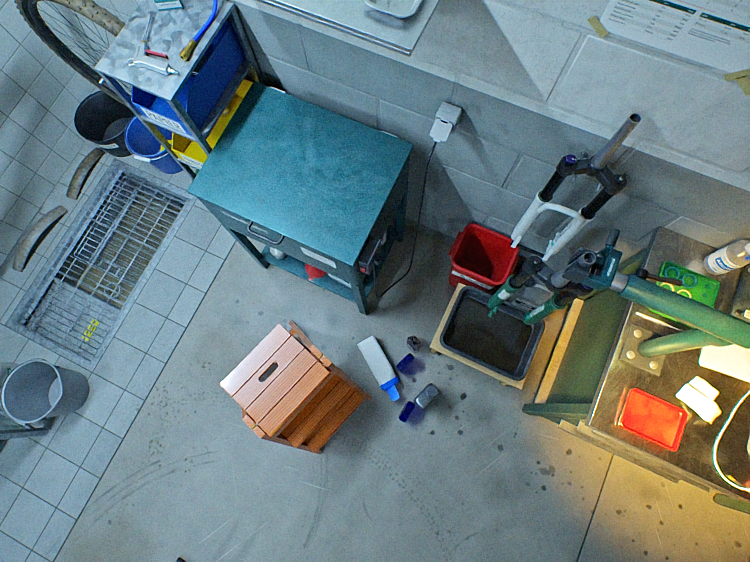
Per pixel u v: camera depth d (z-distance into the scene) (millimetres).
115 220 2812
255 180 1588
